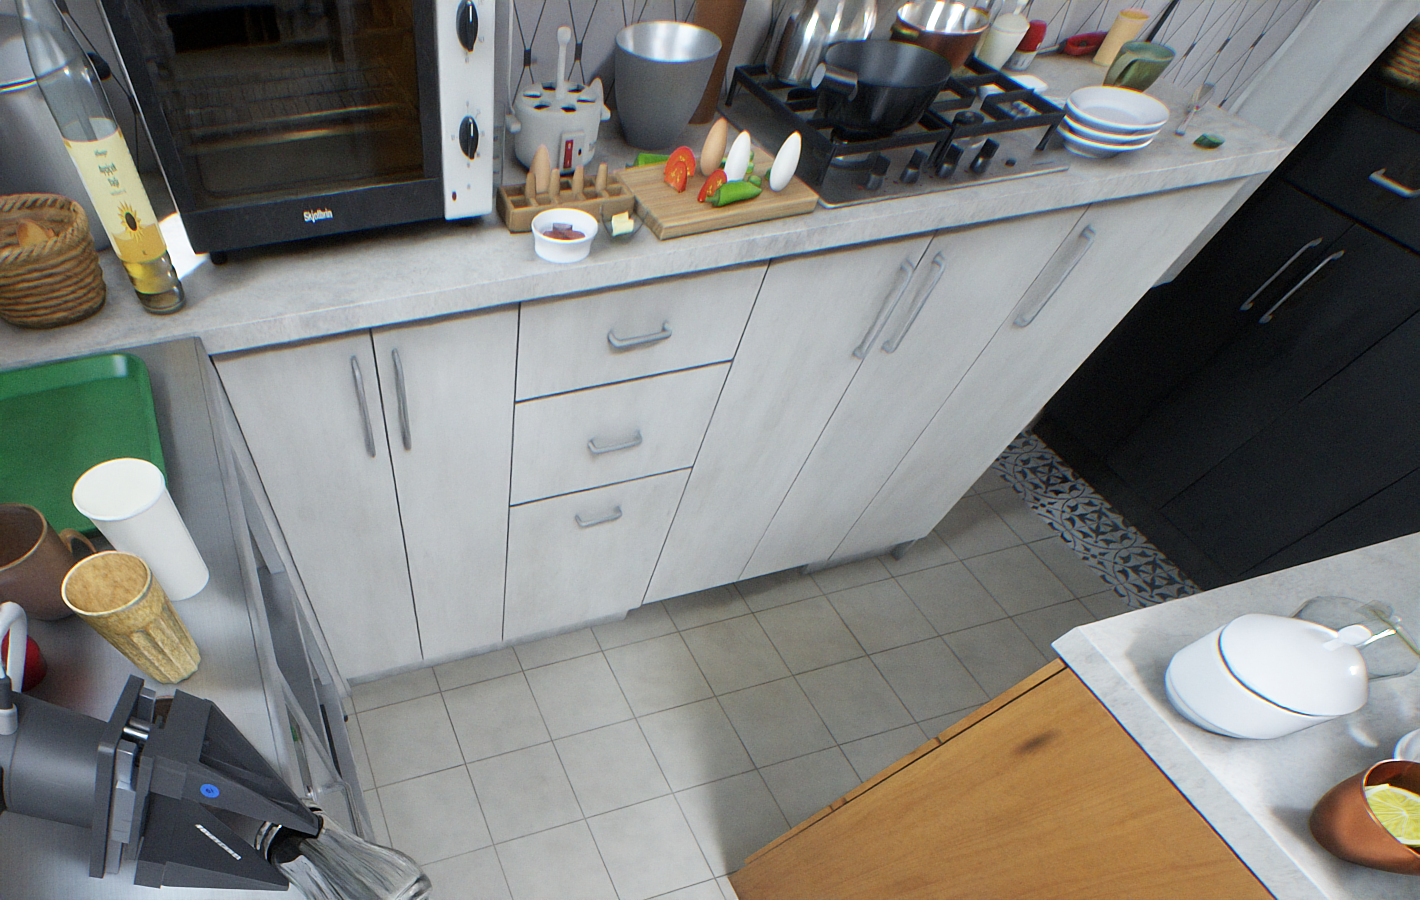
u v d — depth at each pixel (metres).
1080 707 0.585
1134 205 0.972
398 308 0.773
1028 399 1.316
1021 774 0.660
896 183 0.873
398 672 1.622
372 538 1.125
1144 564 1.809
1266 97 1.263
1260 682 0.466
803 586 1.770
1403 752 0.487
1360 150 1.291
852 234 0.859
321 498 1.016
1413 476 1.342
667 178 0.842
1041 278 1.045
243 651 0.528
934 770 0.767
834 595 1.756
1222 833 0.508
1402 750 0.488
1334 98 1.238
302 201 0.735
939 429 1.318
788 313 0.963
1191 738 0.516
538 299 0.833
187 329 0.730
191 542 0.526
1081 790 0.605
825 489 1.388
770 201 0.826
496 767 1.518
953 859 0.778
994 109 0.881
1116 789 0.575
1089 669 0.568
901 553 1.786
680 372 1.002
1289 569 0.597
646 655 1.665
